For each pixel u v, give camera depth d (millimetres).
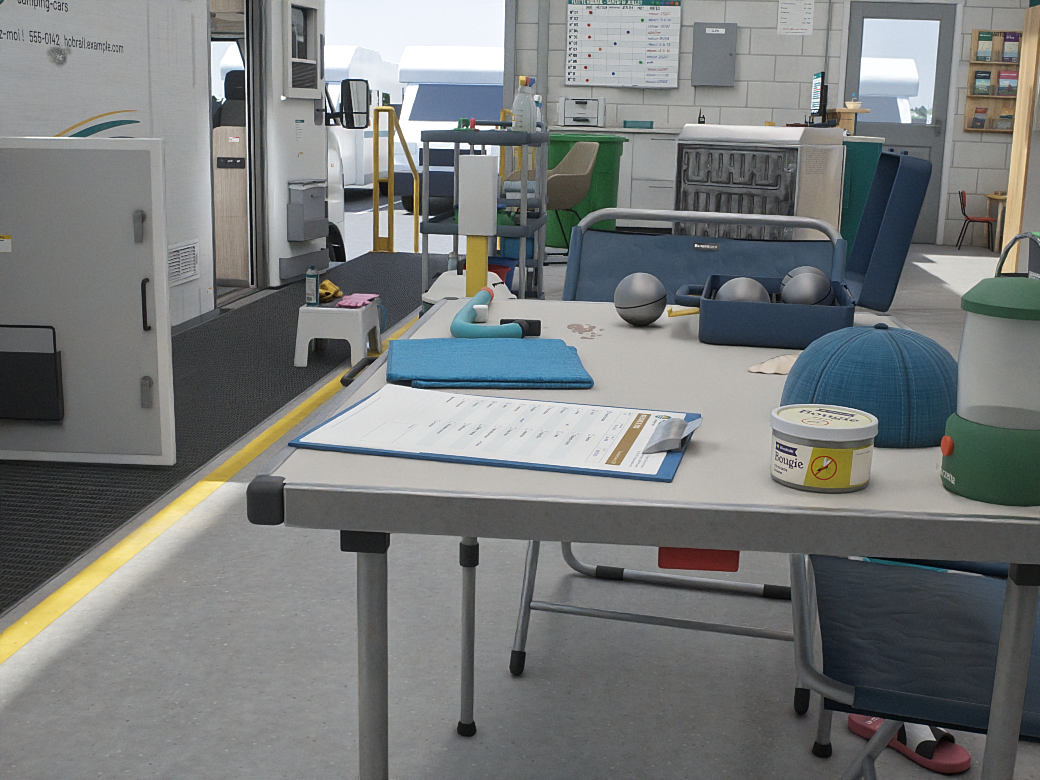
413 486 913
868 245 1718
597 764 1879
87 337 3288
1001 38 10158
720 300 1512
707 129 6636
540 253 5525
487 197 3696
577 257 2359
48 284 3259
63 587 2517
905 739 1916
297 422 3925
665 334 1593
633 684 2153
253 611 2427
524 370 1278
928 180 1435
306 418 3981
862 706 1166
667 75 10564
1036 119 7013
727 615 2466
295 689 2101
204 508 3051
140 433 3343
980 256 9720
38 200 3210
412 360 1330
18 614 2375
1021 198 7146
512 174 8599
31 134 4278
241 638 2300
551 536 893
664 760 1895
